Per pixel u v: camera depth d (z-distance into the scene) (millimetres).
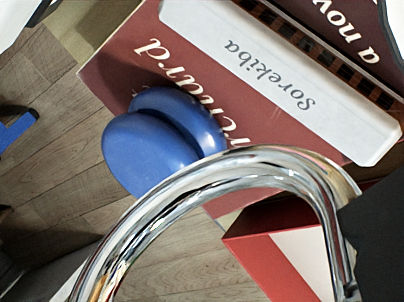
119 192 2091
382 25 172
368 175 329
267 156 77
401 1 172
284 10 263
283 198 373
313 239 381
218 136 322
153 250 2212
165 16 270
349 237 53
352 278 59
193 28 265
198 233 1986
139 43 324
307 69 250
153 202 83
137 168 324
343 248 62
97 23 369
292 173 74
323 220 67
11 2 273
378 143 250
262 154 78
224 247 1956
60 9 379
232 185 81
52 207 2436
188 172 83
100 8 360
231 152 81
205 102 325
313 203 70
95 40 380
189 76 319
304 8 257
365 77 253
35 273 2811
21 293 2669
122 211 2159
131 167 327
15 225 2751
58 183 2286
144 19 311
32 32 1801
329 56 254
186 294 2286
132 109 335
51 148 2156
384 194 54
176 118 318
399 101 252
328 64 251
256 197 351
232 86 307
